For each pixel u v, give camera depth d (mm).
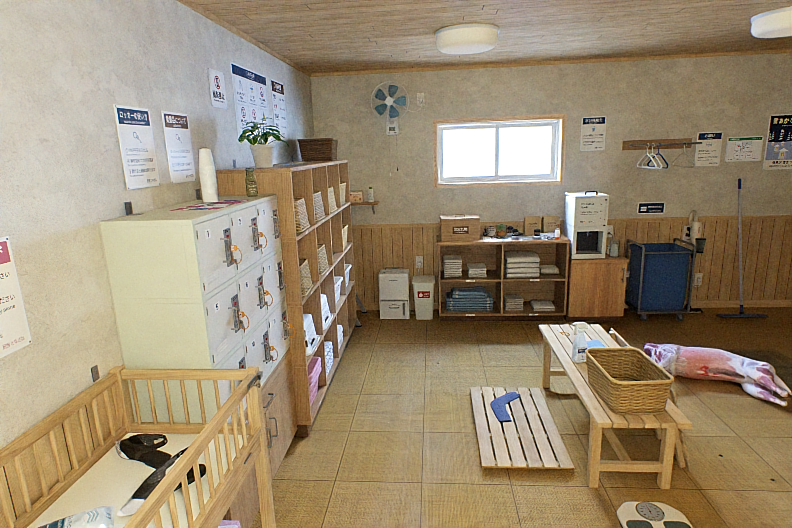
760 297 4769
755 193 4549
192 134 2338
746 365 3198
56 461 1439
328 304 3608
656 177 4588
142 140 1926
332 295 3589
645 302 4447
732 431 2791
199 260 1688
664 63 4357
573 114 4519
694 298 4823
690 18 3020
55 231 1481
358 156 4769
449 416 3053
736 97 4374
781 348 3847
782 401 2946
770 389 3116
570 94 4481
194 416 1816
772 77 4313
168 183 2119
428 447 2746
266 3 2402
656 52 4167
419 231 4893
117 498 1407
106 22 1730
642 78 4400
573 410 3069
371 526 2186
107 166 1723
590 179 4641
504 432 2811
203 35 2469
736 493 2305
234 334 1972
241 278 2053
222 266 1871
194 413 1813
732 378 3262
